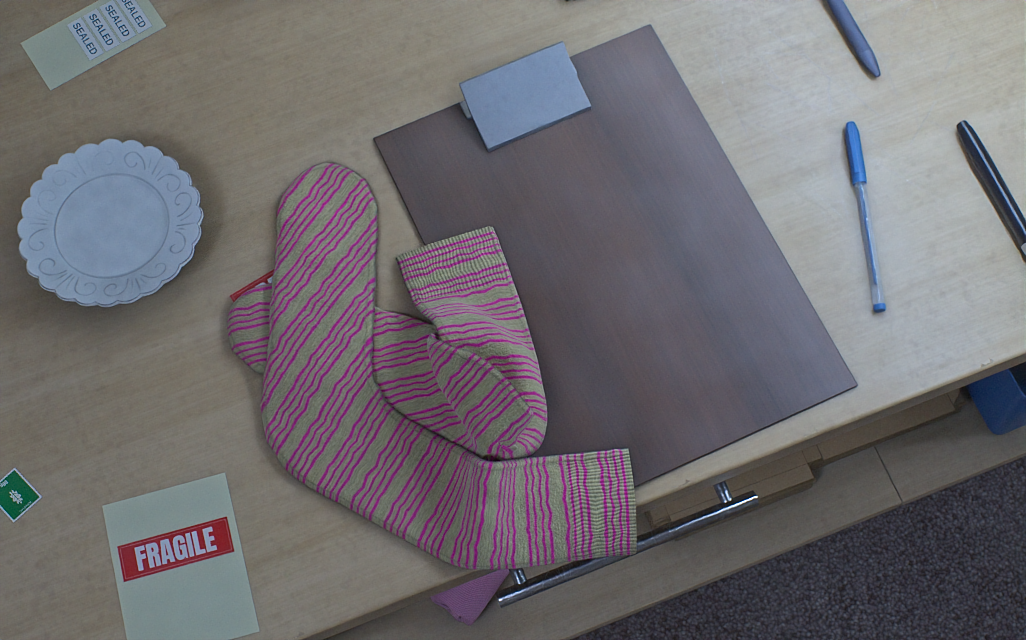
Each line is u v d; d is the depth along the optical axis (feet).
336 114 3.835
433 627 5.434
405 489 3.461
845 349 3.577
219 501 3.480
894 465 5.607
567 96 3.805
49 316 3.656
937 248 3.664
